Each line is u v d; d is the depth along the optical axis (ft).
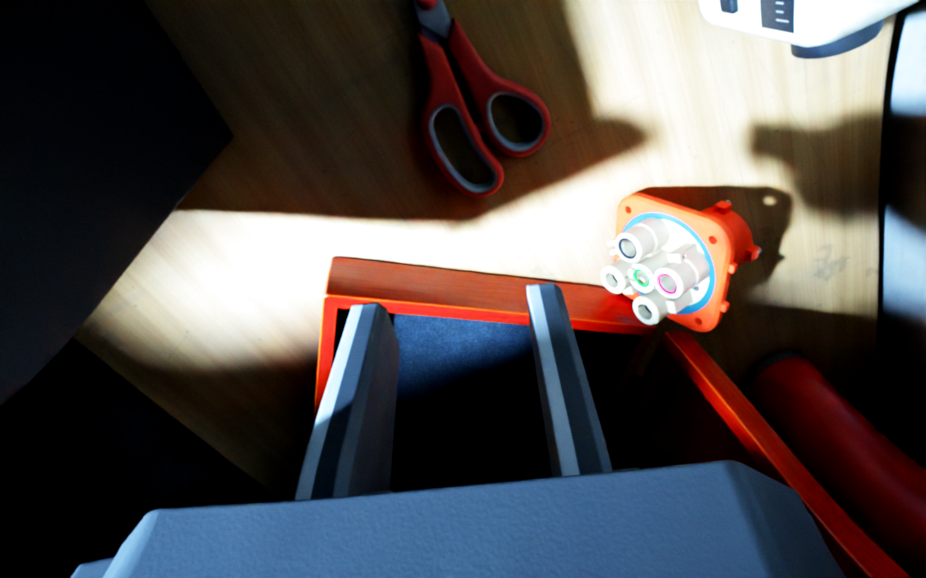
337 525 0.235
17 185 0.465
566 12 0.936
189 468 4.802
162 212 0.654
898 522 1.107
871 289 1.452
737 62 1.030
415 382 1.365
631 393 1.288
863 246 1.356
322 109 0.970
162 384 1.275
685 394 1.188
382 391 0.392
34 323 0.422
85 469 4.620
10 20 0.562
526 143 1.036
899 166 1.245
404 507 0.238
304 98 0.955
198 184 1.014
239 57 0.899
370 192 1.074
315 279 1.171
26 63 0.545
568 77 1.002
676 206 1.045
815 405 1.346
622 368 1.265
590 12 0.942
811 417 1.331
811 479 0.857
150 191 0.646
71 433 4.360
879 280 1.527
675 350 1.142
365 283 1.072
